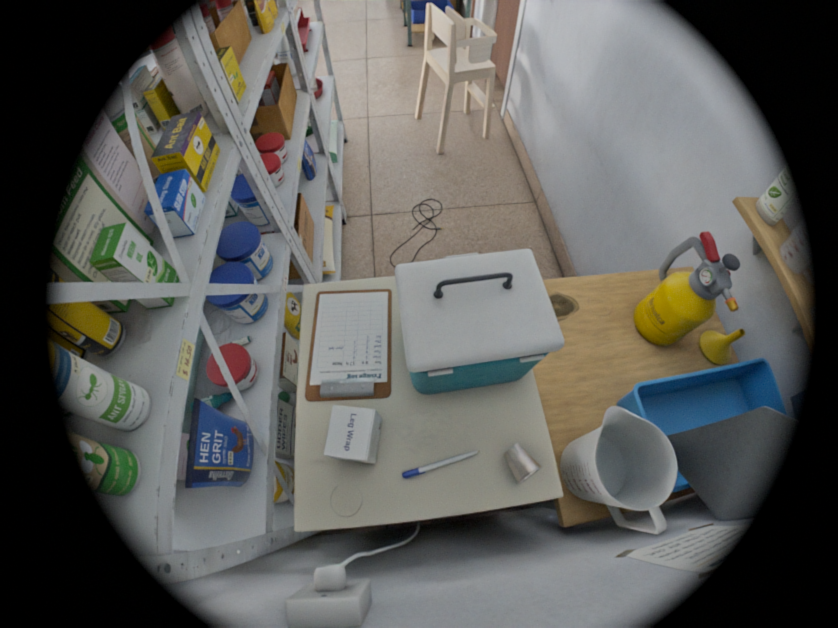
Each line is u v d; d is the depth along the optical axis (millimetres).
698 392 728
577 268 1643
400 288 517
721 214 806
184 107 613
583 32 1271
